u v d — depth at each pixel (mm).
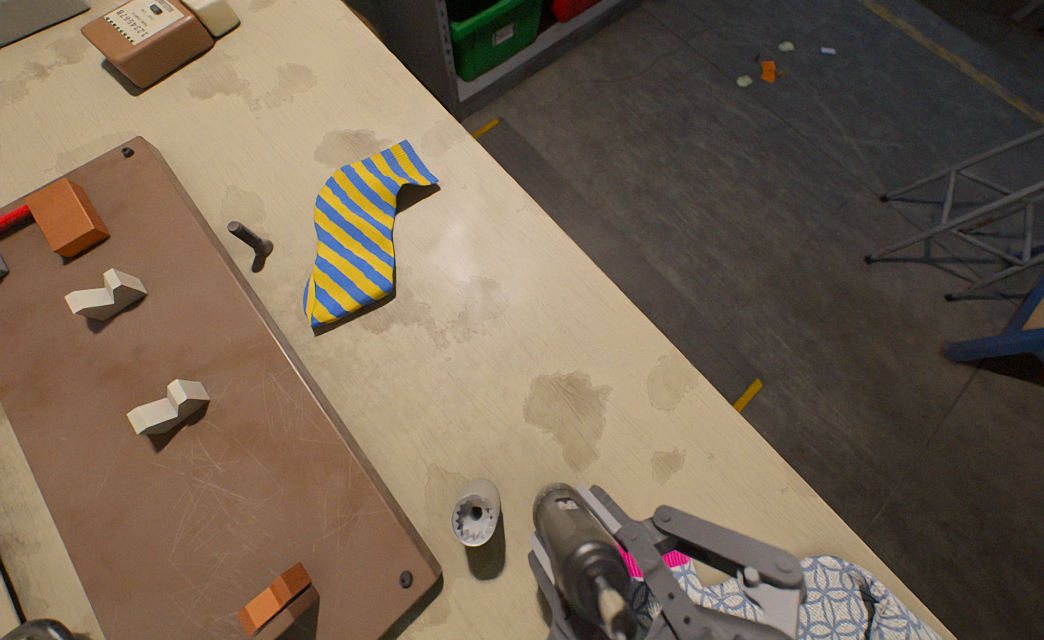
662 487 254
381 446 255
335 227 299
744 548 145
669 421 268
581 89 1543
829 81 1616
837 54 1669
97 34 321
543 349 280
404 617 226
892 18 1758
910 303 1303
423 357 275
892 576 243
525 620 228
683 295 1276
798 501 255
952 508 1101
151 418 223
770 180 1440
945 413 1188
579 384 273
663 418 268
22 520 233
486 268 299
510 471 253
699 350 1205
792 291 1298
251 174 316
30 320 253
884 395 1198
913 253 1366
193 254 273
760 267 1322
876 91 1609
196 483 227
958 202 1445
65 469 227
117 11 330
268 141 327
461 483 250
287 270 291
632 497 251
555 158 1430
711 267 1314
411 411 263
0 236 271
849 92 1601
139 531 218
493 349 279
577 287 297
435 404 265
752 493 255
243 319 260
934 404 1196
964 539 1077
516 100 1510
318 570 216
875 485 1112
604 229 1329
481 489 217
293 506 226
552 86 1541
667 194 1401
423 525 241
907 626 208
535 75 1556
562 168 1417
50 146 317
